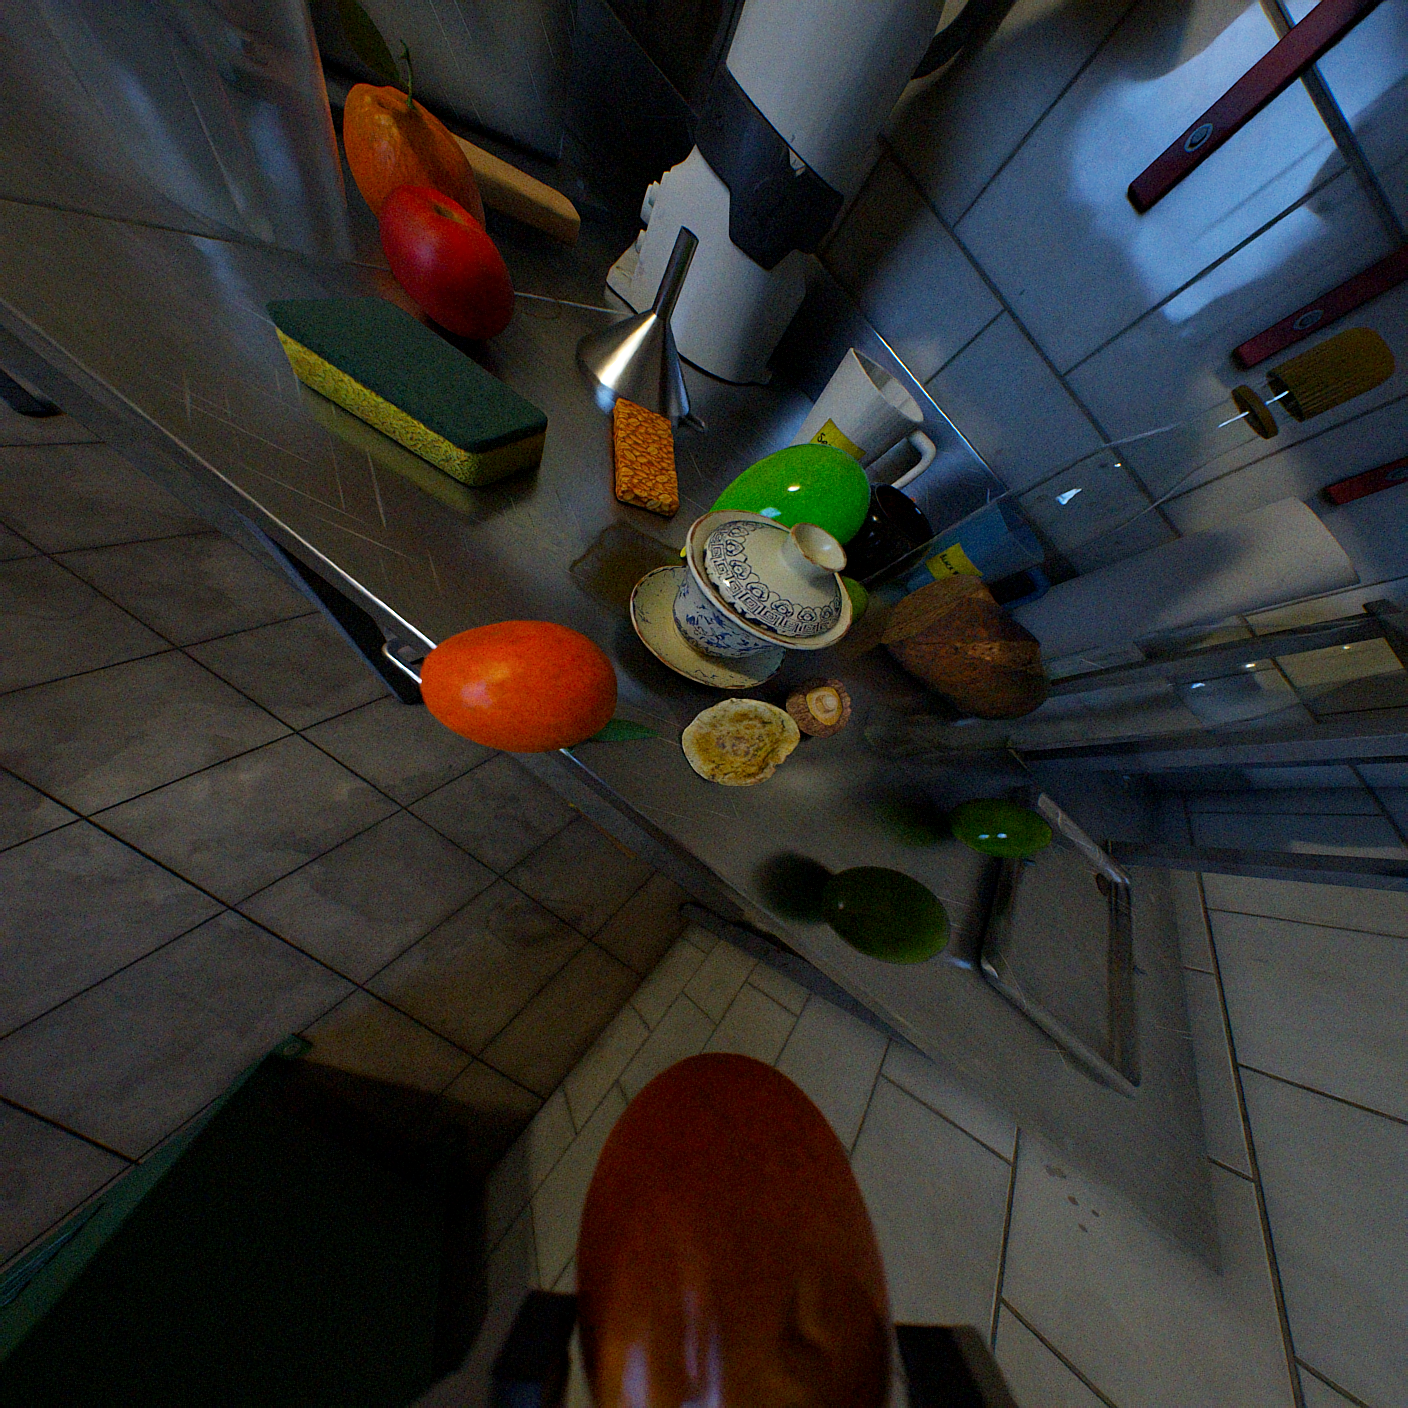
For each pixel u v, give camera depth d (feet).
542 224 0.944
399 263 0.641
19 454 2.371
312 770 2.504
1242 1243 0.910
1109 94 0.879
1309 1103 1.017
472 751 2.994
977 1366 0.201
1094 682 1.488
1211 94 0.826
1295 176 0.839
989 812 0.853
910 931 0.539
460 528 0.623
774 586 0.512
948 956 0.812
